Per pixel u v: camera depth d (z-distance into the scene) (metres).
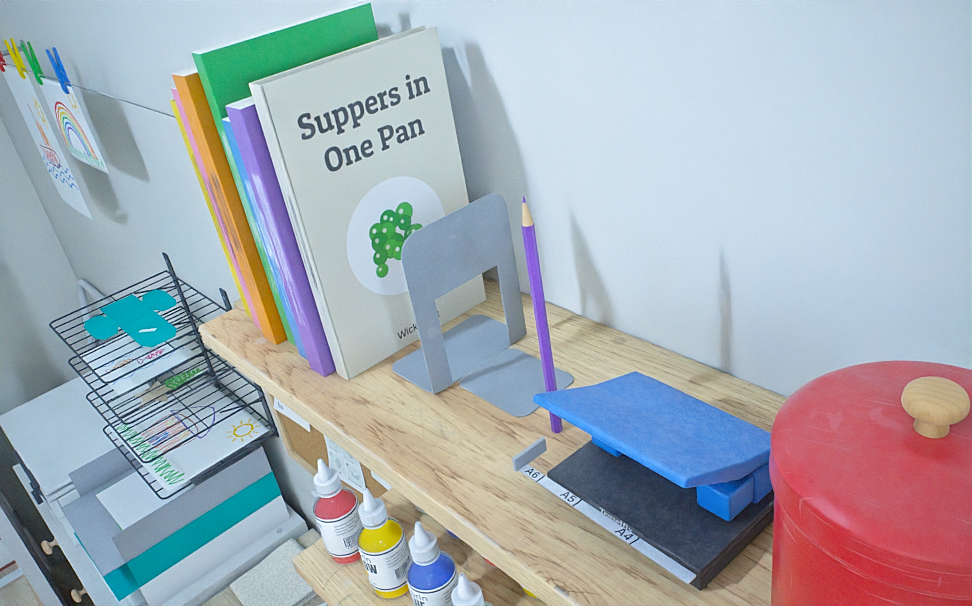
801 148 0.457
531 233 0.475
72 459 1.690
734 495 0.428
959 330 0.435
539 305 0.500
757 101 0.465
